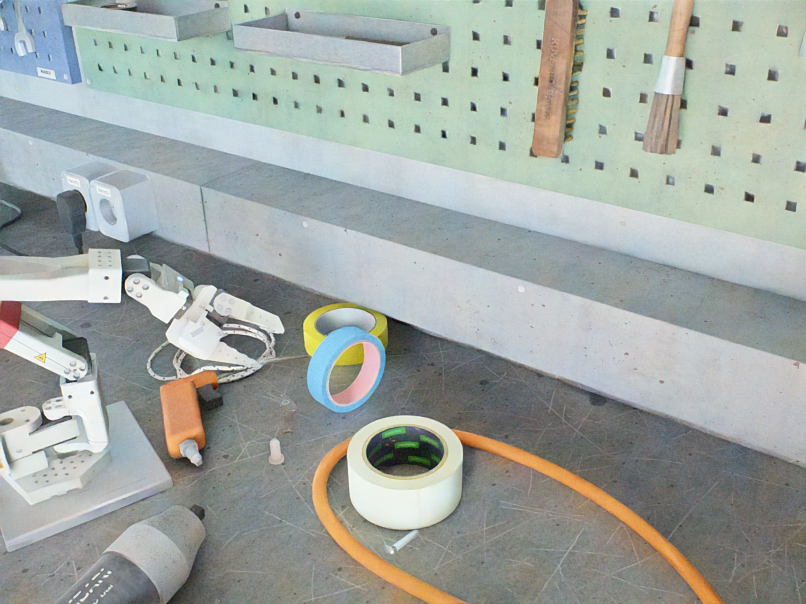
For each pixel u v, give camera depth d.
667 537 0.748
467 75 0.871
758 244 0.781
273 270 1.045
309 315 1.057
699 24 0.730
